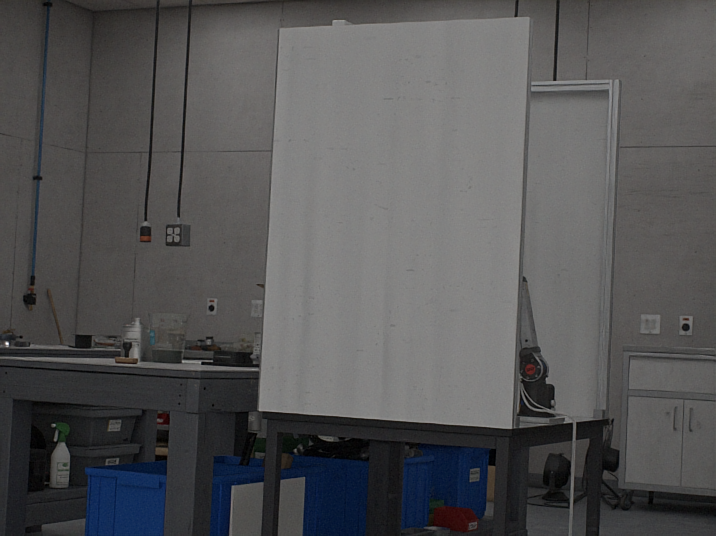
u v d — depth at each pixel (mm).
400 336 3690
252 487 4190
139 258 12041
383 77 3755
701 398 9137
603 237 4366
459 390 3616
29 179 11664
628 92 10431
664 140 10304
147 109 12096
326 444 5188
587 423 4159
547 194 4486
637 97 10402
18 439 4179
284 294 3833
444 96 3686
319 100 3821
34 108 11699
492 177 3624
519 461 5956
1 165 11353
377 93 3756
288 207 3843
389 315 3704
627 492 9310
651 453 9249
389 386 3691
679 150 10256
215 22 11878
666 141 10298
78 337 6443
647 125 10360
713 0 10221
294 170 3840
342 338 3762
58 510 6203
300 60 3852
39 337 11826
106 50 12300
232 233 11694
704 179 10172
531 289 4486
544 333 4462
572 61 10616
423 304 3671
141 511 4135
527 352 3933
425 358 3665
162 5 12024
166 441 11322
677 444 9186
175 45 12022
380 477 4928
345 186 3783
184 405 3896
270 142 11602
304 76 3846
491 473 9449
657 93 10345
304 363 3792
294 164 3841
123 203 12137
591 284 4411
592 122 4440
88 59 12326
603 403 4336
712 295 10101
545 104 4505
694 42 10258
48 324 11926
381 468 4929
